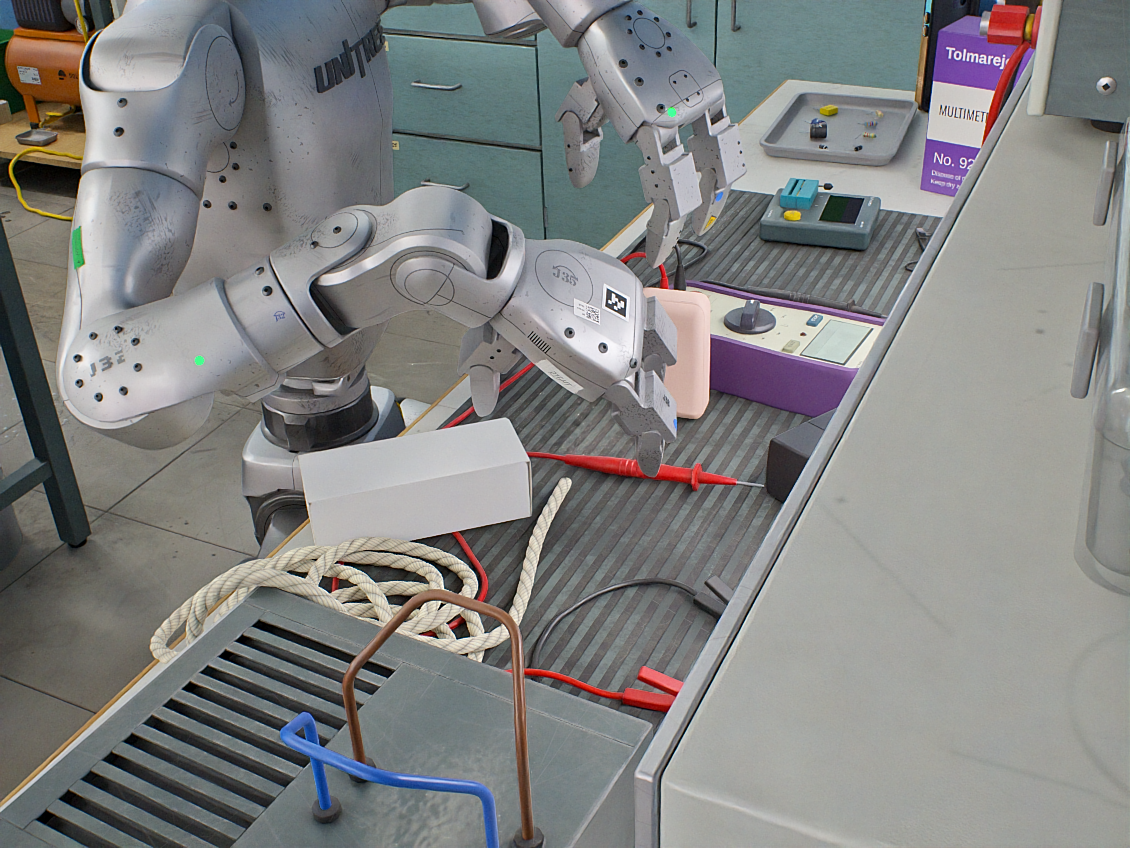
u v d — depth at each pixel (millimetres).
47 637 1966
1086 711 196
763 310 929
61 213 3567
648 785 190
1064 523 239
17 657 1927
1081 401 277
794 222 1130
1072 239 354
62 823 466
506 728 493
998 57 1147
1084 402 277
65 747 637
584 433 874
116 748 491
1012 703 198
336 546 739
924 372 291
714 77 795
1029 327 308
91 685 1868
